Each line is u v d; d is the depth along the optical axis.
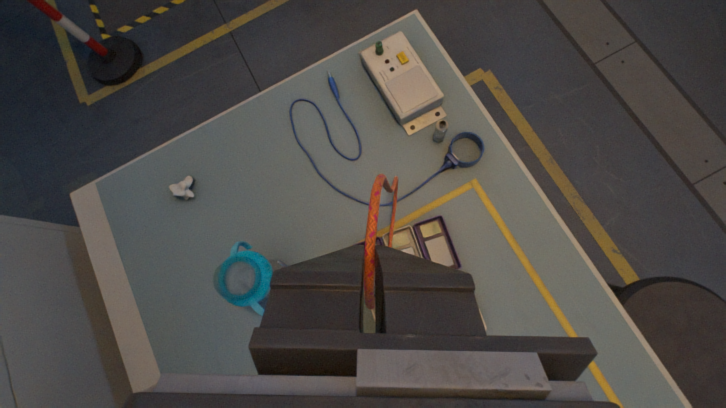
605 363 0.493
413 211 0.565
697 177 1.277
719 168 1.276
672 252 1.233
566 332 0.506
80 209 0.627
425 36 0.631
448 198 0.564
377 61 0.593
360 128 0.605
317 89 0.629
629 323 0.504
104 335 0.650
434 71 0.614
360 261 0.117
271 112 0.628
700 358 0.731
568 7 1.472
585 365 0.078
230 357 0.544
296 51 1.555
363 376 0.070
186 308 0.567
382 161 0.588
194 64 1.592
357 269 0.099
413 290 0.092
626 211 1.277
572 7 1.470
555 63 1.425
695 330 0.743
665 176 1.290
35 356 0.521
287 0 1.616
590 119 1.362
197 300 0.568
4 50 1.715
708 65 1.363
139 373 0.555
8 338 0.500
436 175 0.574
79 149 1.555
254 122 0.627
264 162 0.609
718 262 1.212
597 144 1.339
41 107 1.622
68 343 0.578
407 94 0.573
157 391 0.073
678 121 1.326
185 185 0.587
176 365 0.549
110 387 0.609
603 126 1.351
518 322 0.515
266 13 1.614
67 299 0.617
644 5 1.442
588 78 1.398
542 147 1.356
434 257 0.536
